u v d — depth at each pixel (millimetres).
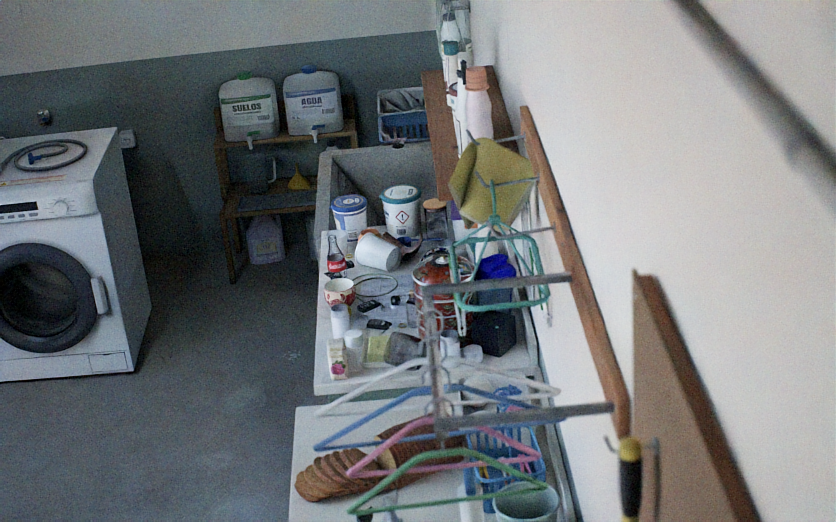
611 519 2083
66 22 5439
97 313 4797
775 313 996
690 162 1256
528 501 2598
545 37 2383
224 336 5220
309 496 2788
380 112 5366
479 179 2552
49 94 5574
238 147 5729
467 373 3172
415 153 4644
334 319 3334
